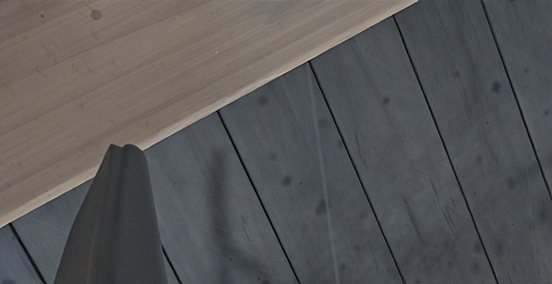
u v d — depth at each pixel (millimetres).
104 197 64
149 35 244
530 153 1285
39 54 232
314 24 266
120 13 240
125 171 67
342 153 1149
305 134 1122
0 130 230
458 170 1233
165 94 248
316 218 1144
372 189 1176
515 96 1263
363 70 1147
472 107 1230
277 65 262
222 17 253
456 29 1202
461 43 1208
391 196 1190
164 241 1059
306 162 1128
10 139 232
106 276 58
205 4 250
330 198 1150
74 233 73
